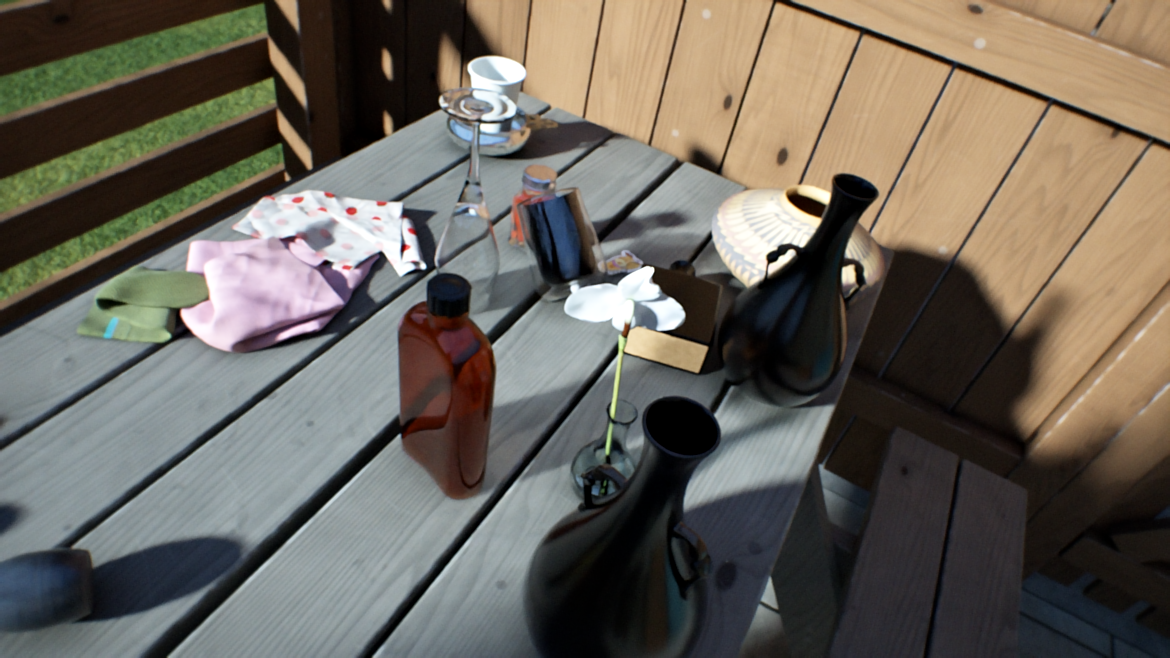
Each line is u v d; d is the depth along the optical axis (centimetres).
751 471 71.6
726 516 67.1
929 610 99.6
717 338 78.3
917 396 143.7
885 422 146.5
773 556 64.9
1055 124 106.6
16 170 110.8
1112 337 119.8
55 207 119.3
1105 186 108.0
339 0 152.4
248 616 52.3
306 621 52.9
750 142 131.2
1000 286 124.2
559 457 68.4
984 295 126.4
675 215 103.8
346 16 156.3
